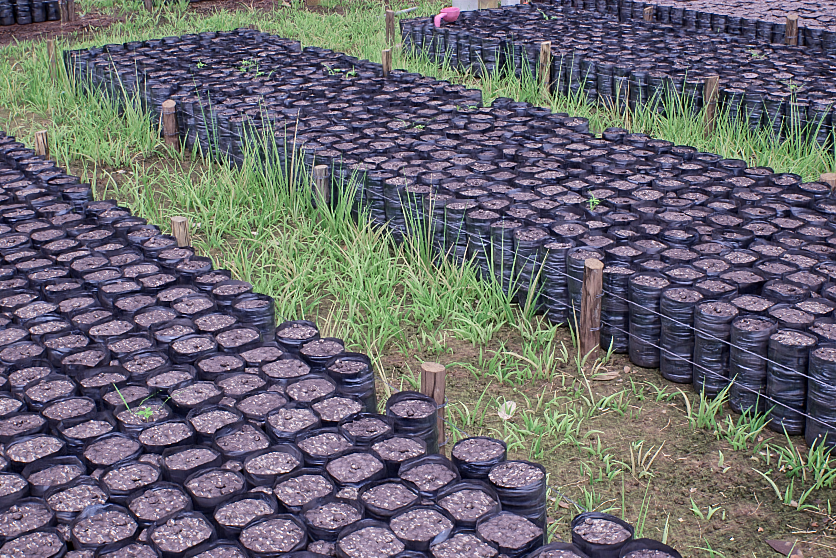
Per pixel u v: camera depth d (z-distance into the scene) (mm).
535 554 1533
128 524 1608
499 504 1641
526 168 3219
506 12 5766
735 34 5486
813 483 1996
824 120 3735
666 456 2085
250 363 2073
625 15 6033
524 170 3193
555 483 2007
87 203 2949
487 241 2744
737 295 2343
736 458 2077
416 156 3341
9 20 6662
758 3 5819
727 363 2258
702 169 3159
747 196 2942
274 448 1798
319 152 3372
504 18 5583
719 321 2227
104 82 4621
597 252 2573
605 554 1534
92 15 6979
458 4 6199
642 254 2558
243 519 1628
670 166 3222
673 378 2353
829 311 2255
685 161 3227
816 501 1943
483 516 1602
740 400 2214
